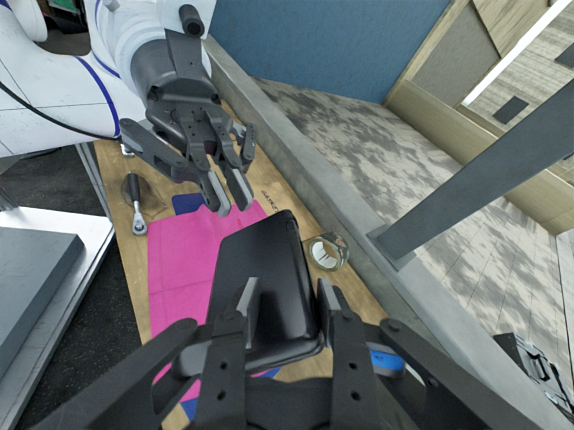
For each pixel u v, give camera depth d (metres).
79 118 0.248
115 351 0.901
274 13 3.264
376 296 0.651
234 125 0.229
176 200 0.571
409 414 0.073
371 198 2.623
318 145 3.027
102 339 0.909
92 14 0.204
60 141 0.251
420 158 4.623
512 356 1.642
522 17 7.281
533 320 2.266
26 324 0.722
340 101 5.145
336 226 0.713
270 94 3.607
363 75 5.391
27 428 0.705
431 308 0.544
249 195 0.186
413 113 6.369
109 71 0.260
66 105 0.234
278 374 0.408
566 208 4.547
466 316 0.575
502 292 2.389
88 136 0.271
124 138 0.166
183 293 0.432
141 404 0.063
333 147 3.187
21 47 0.209
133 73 0.192
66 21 2.365
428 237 0.521
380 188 2.902
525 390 0.490
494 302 2.203
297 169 0.803
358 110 5.257
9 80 0.201
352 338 0.079
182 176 0.175
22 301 0.718
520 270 2.935
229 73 1.062
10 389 0.655
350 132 3.938
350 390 0.054
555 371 1.710
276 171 0.842
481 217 3.704
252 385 0.062
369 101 6.394
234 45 3.315
